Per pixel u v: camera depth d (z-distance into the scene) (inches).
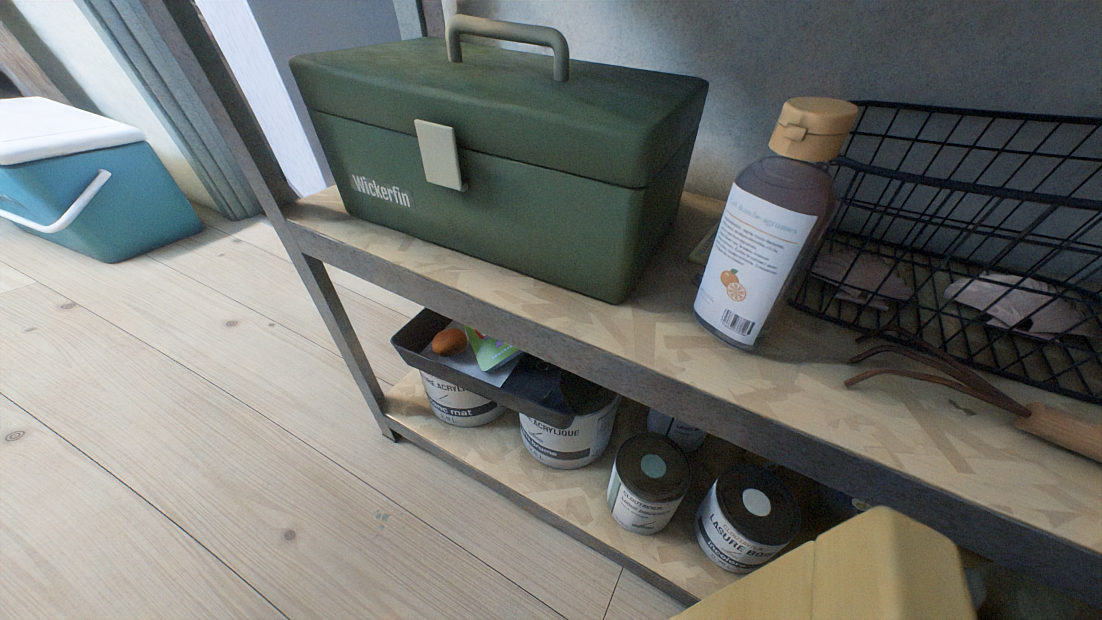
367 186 16.66
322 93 14.66
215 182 51.26
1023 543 9.87
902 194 18.32
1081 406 12.18
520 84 13.52
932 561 5.95
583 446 24.67
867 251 12.40
